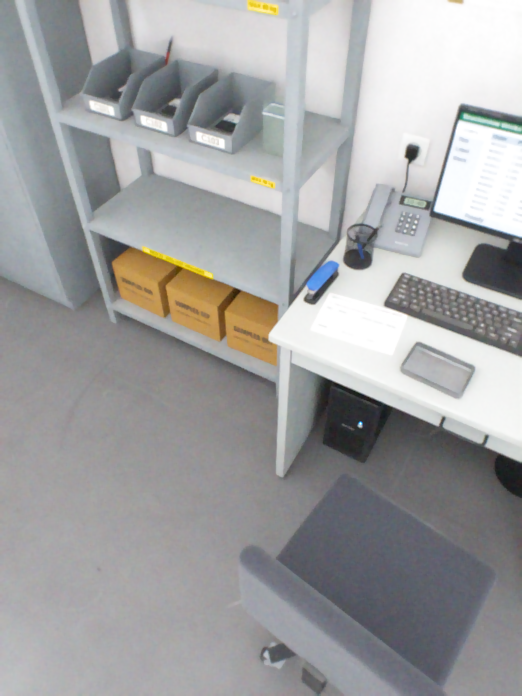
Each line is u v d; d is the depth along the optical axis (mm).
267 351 2089
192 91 1608
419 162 1649
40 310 2515
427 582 1265
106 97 1788
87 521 1851
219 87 1626
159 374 2262
